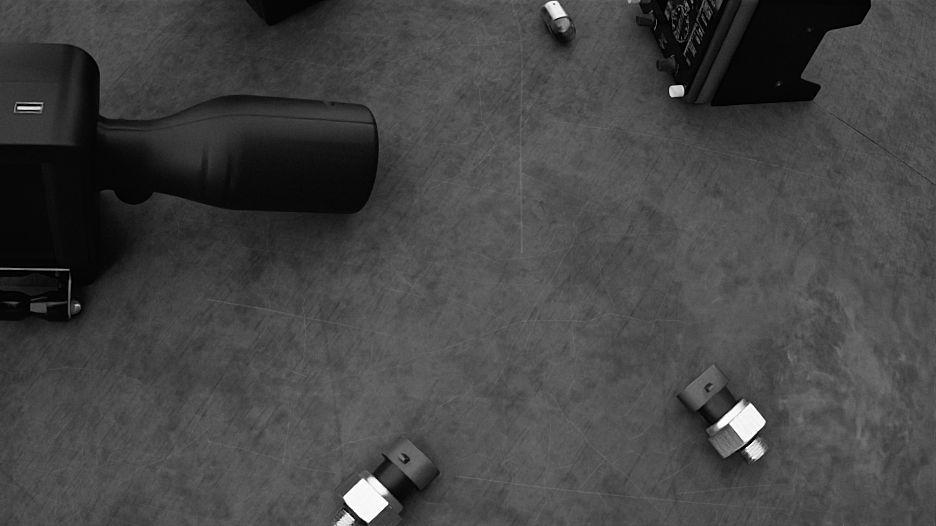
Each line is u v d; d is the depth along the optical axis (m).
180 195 0.322
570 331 0.355
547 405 0.337
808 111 0.432
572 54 0.439
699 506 0.316
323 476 0.316
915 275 0.379
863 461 0.326
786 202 0.397
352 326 0.351
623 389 0.342
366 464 0.320
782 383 0.346
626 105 0.422
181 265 0.361
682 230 0.384
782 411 0.339
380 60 0.430
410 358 0.345
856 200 0.401
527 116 0.414
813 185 0.404
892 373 0.350
